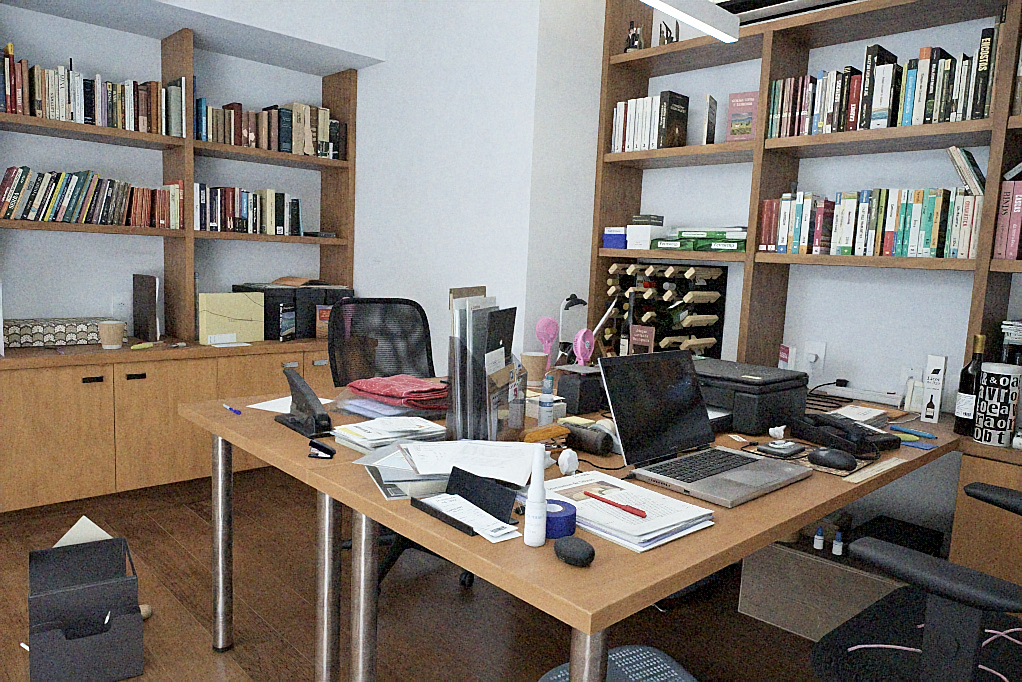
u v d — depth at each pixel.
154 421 3.090
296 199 3.673
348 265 3.918
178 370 3.134
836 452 1.654
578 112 3.069
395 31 3.554
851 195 2.416
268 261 3.927
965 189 2.188
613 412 1.539
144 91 3.124
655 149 2.967
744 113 2.791
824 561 2.279
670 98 2.938
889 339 2.617
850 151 2.596
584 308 3.250
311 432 1.720
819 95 2.485
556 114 2.979
